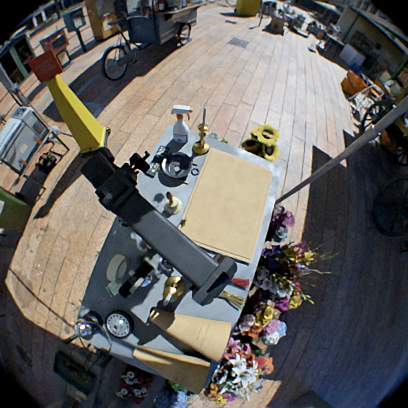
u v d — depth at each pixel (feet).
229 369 2.373
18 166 3.467
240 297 2.119
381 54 11.445
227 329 1.690
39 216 4.712
